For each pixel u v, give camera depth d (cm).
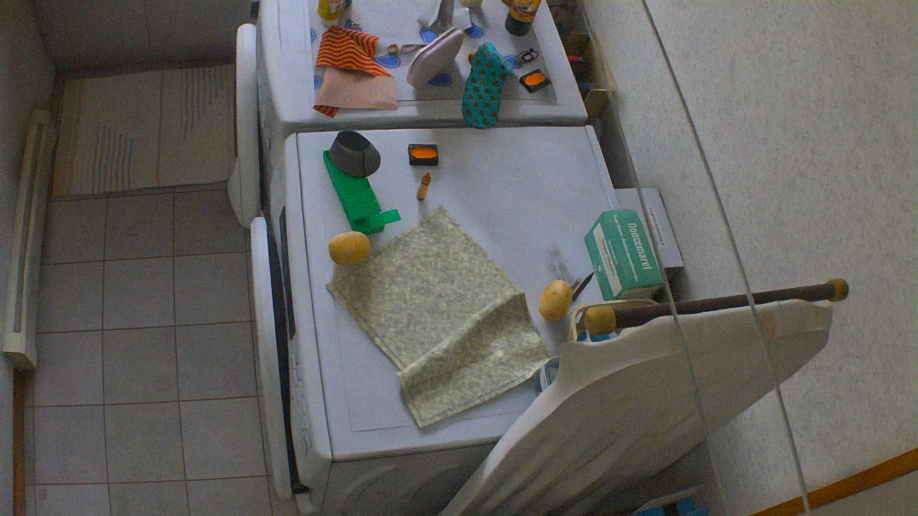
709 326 90.8
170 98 263.9
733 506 143.2
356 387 129.1
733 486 143.5
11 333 189.6
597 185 163.1
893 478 97.4
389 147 155.6
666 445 137.2
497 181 157.4
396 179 152.1
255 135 177.1
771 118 127.5
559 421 104.2
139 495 194.9
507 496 143.6
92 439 199.0
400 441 126.2
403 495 167.1
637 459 142.2
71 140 245.0
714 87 144.2
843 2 104.8
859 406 108.0
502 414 132.7
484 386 134.1
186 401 213.0
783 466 127.6
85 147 245.5
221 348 223.9
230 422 213.3
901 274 98.7
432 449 127.7
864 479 103.8
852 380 109.9
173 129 257.6
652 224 163.0
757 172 133.2
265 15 166.4
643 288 141.0
